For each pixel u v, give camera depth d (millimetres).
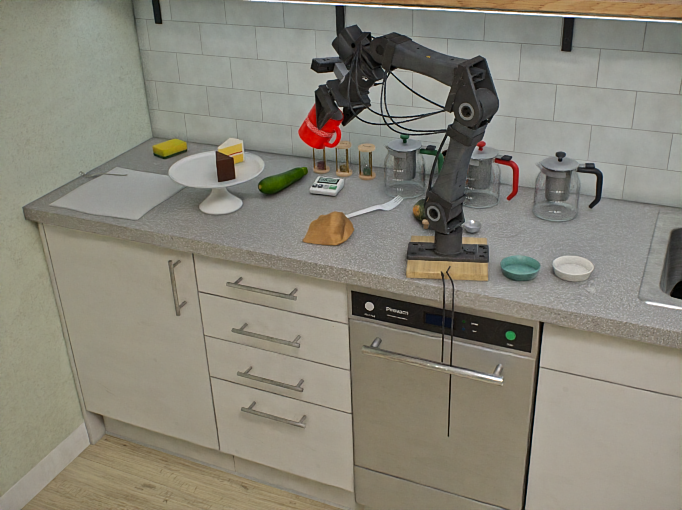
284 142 2526
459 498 2077
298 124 2474
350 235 2009
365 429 2109
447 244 1831
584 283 1769
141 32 2570
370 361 1998
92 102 2453
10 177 2206
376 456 2137
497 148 2234
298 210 2167
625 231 1986
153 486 2518
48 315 2432
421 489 2120
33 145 2263
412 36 2195
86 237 2258
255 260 1976
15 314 2308
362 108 1932
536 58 2079
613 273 1804
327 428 2188
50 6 2234
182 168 2180
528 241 1957
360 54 1789
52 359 2480
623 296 1715
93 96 2452
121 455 2651
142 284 2246
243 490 2489
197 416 2400
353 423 2119
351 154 2442
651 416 1746
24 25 2162
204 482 2526
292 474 2434
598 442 1834
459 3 1868
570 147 2145
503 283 1782
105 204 2245
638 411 1754
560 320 1690
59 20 2274
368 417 2086
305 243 1991
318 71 1860
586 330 1675
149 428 2527
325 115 1875
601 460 1853
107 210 2206
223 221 2123
